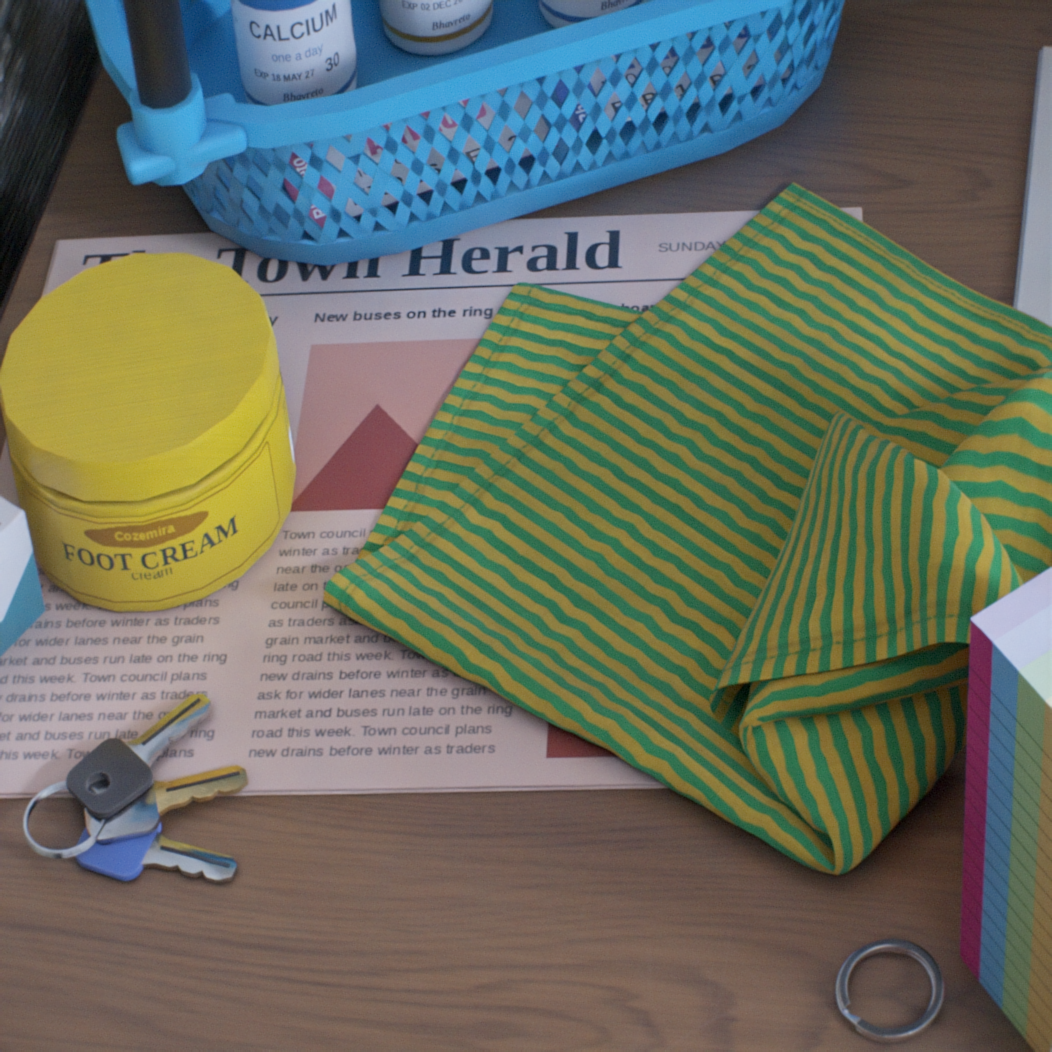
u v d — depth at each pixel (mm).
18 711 863
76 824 832
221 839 824
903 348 936
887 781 794
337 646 869
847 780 792
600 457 911
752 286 962
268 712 853
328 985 785
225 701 858
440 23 1053
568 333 954
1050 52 1035
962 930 764
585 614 865
